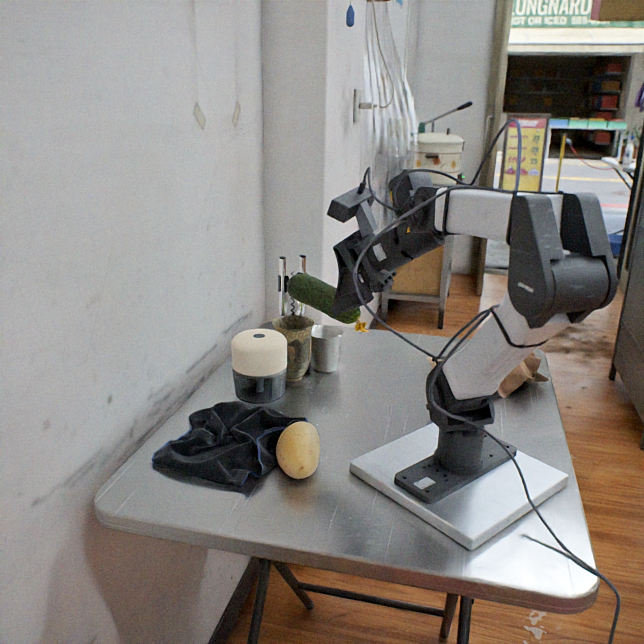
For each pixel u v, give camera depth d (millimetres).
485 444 935
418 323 3729
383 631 1564
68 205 778
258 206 1467
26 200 704
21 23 671
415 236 901
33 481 764
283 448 883
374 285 944
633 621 1611
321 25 1346
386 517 811
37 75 702
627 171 5016
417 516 815
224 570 1482
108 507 819
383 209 3520
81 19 768
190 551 1268
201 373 1235
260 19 1362
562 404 2764
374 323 3562
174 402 1128
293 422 1003
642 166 4209
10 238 686
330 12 1350
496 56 4244
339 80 1495
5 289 686
